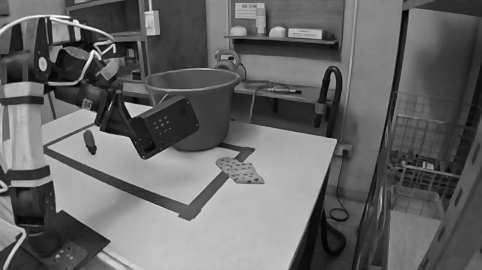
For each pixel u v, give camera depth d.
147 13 1.369
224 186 0.766
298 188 0.752
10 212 0.582
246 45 1.840
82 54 0.524
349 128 1.727
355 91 1.622
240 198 0.716
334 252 1.420
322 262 1.409
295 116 1.875
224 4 1.794
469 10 0.717
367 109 1.627
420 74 1.401
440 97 1.388
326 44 1.506
